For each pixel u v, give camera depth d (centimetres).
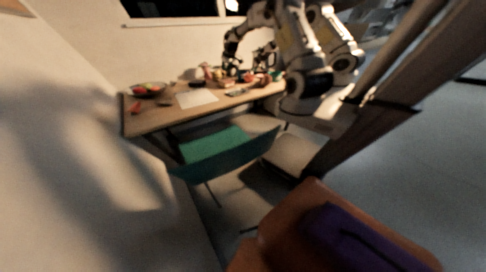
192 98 76.3
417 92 29.4
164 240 37.5
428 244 67.9
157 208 44.2
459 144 119.9
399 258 28.1
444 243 67.9
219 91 83.4
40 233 17.5
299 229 41.2
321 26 49.3
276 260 38.6
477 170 99.0
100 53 73.0
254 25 43.6
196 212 75.0
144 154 62.2
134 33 74.4
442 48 23.8
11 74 28.1
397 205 82.9
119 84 87.0
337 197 52.4
